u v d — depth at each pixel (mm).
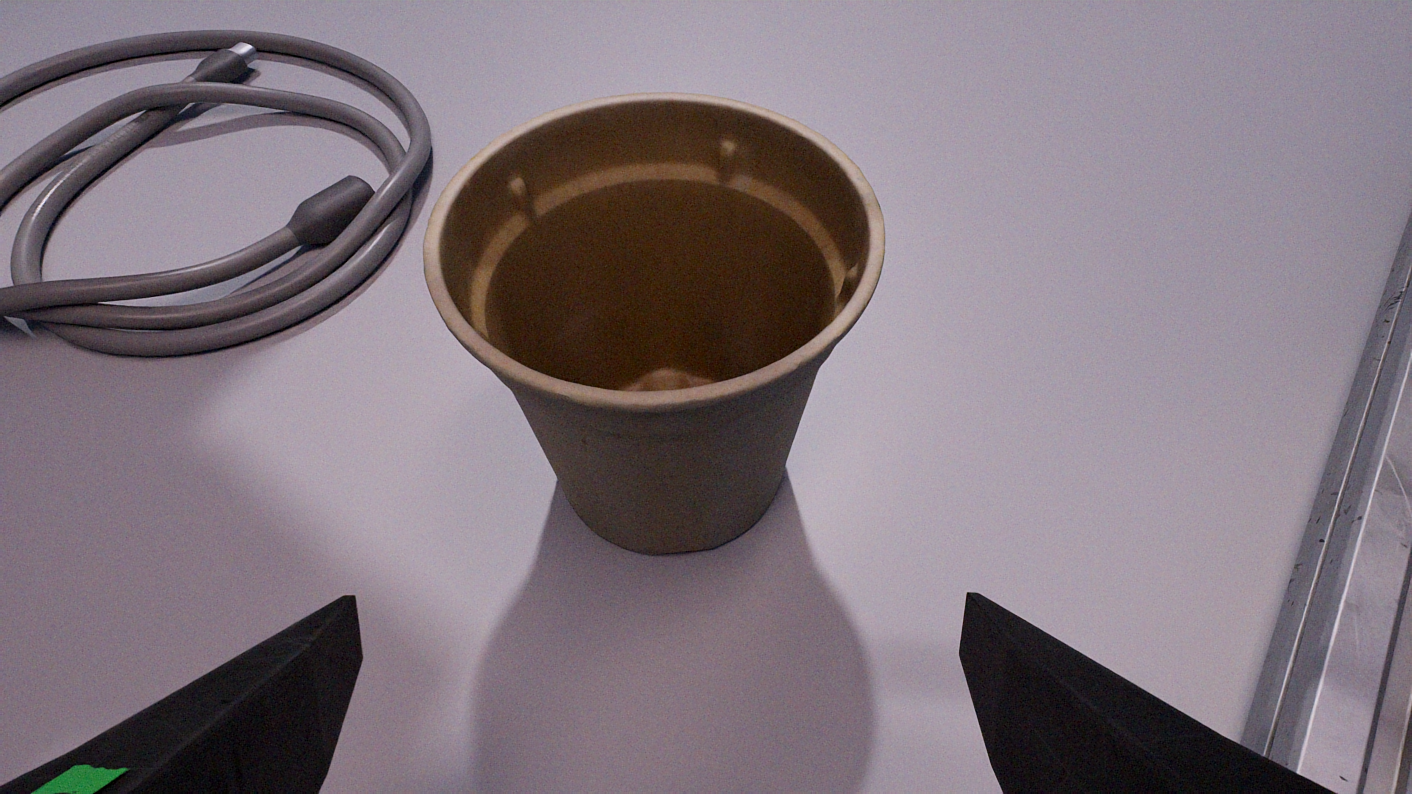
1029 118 345
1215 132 337
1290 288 287
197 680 97
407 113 341
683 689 210
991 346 274
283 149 339
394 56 377
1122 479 244
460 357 274
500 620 221
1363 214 308
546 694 210
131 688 213
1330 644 184
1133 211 311
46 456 254
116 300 272
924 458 249
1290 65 362
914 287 290
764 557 231
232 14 398
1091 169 325
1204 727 90
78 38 386
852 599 224
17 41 384
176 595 227
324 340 279
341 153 337
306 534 237
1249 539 233
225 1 404
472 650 217
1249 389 263
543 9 399
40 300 264
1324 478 240
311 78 367
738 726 205
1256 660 213
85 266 301
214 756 89
